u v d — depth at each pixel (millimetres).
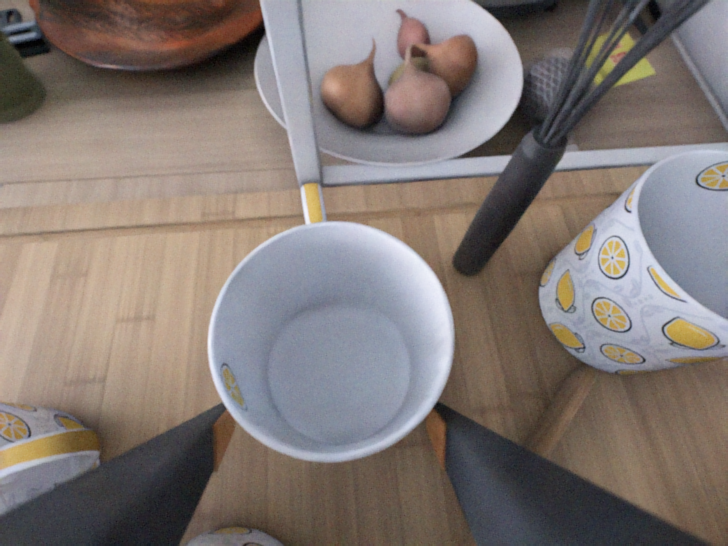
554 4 400
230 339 138
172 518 86
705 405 197
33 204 300
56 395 194
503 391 198
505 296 219
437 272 225
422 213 244
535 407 195
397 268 151
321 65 338
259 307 161
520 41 385
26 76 354
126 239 230
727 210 174
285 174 315
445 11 343
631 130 340
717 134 340
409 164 262
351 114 300
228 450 185
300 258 156
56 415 174
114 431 188
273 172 316
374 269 165
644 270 138
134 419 190
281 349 200
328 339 203
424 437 189
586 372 185
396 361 199
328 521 174
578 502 75
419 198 245
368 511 176
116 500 73
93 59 314
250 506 176
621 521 69
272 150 325
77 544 61
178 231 235
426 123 292
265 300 163
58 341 205
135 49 341
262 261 140
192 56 318
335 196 245
